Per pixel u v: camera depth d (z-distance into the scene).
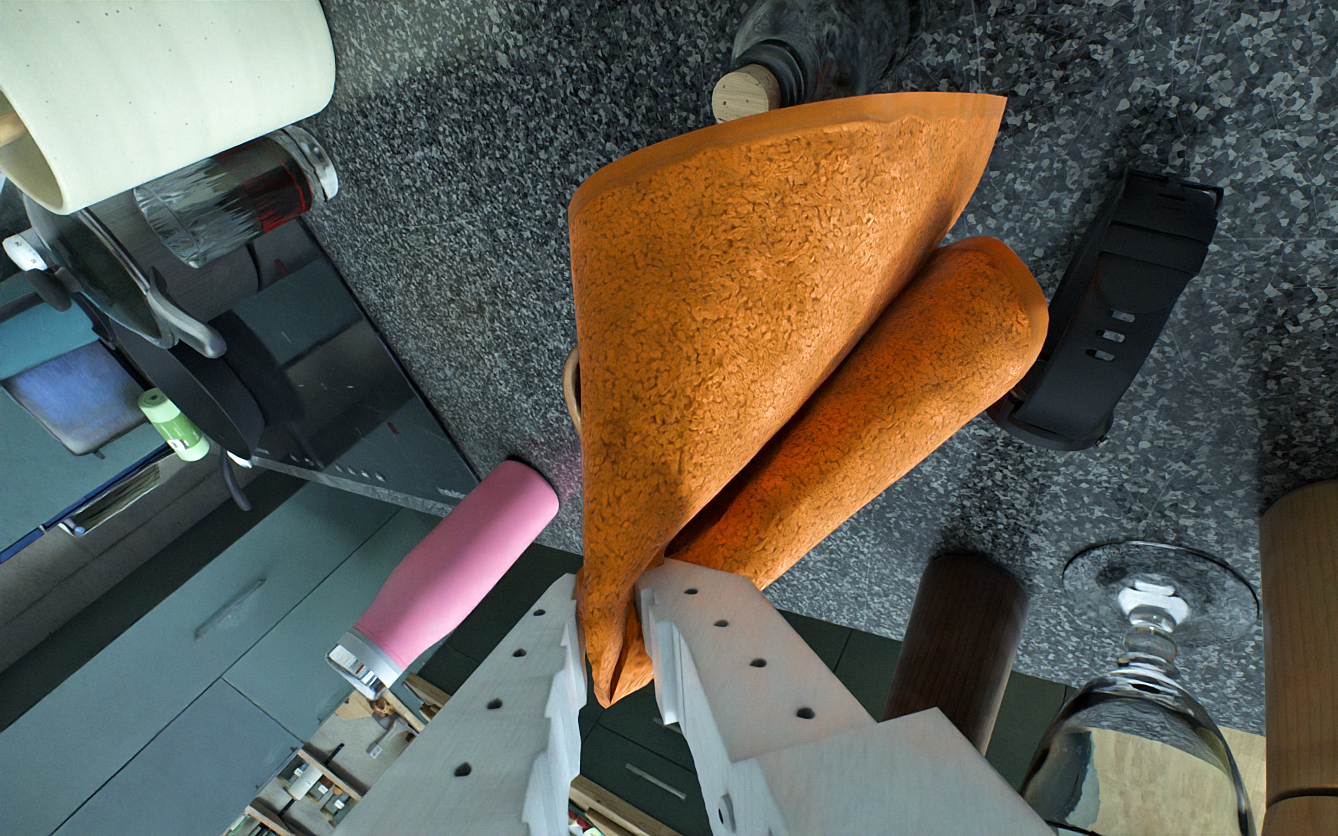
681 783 1.627
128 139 0.296
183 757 2.718
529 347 0.449
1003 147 0.212
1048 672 0.367
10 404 1.354
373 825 0.058
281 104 0.355
